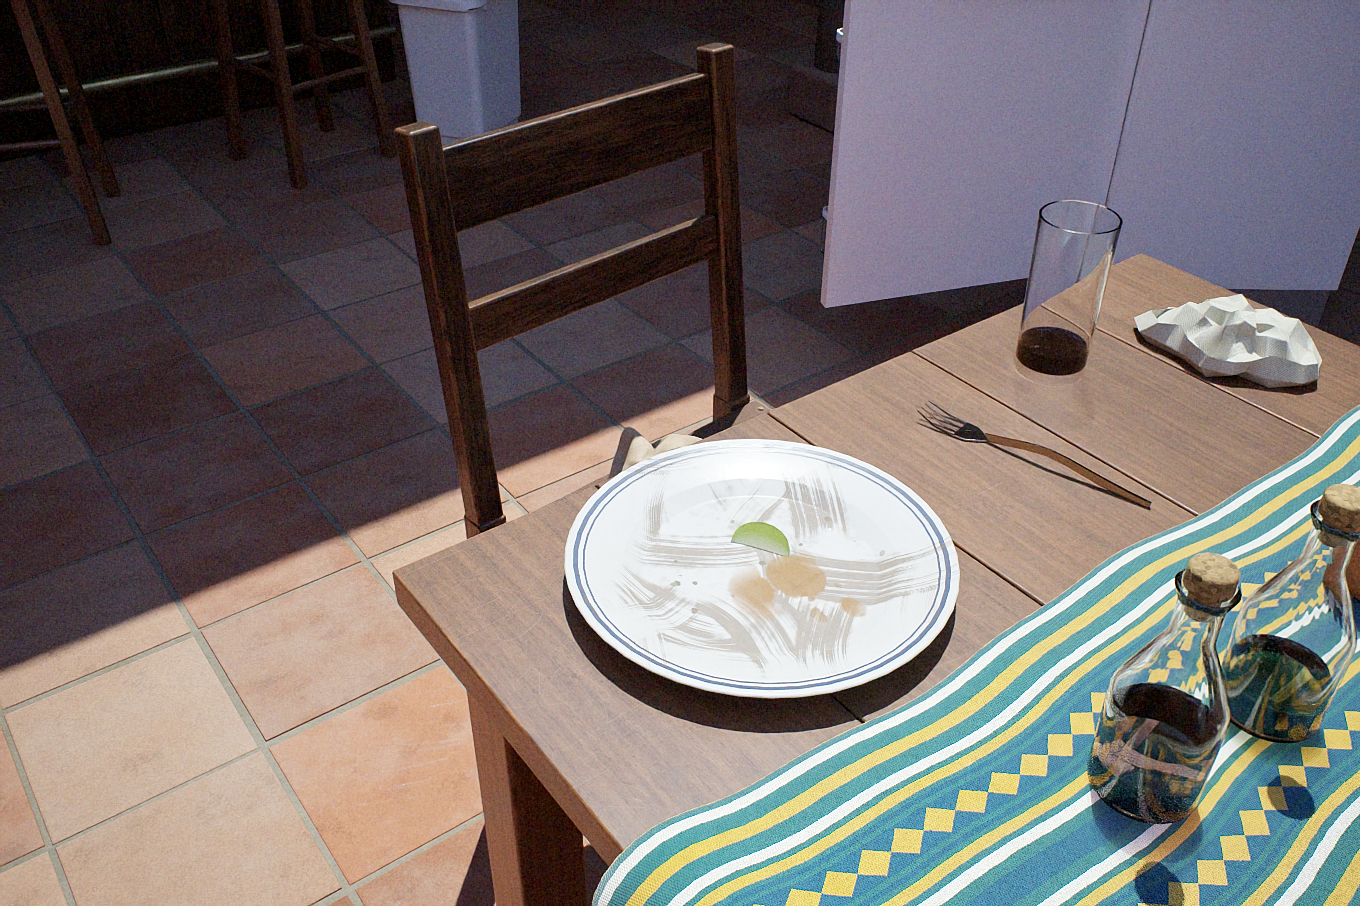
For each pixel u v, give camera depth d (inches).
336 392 94.78
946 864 25.47
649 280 54.36
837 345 101.41
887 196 87.27
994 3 81.30
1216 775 27.47
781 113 146.60
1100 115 88.92
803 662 29.57
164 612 74.28
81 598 75.23
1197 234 93.75
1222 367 41.12
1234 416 39.62
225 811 62.21
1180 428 39.02
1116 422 39.28
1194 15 84.20
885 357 99.91
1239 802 26.85
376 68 128.72
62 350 99.68
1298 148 89.66
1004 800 26.84
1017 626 31.37
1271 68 86.26
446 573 32.97
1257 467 37.30
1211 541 34.26
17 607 74.52
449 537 80.38
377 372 97.25
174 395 94.24
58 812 62.08
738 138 140.01
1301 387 41.12
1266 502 35.77
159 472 86.01
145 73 131.08
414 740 66.17
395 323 103.81
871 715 28.92
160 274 110.95
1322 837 26.09
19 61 128.49
